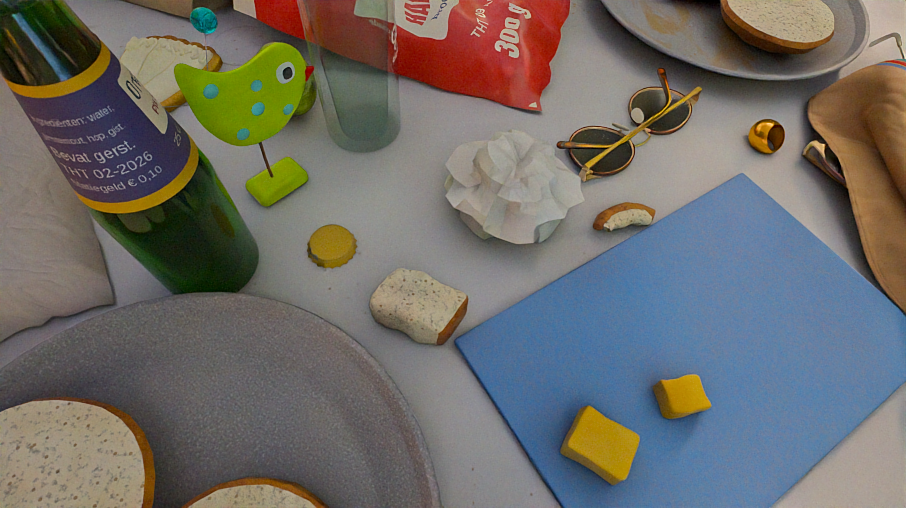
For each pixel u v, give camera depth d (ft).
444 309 0.853
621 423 0.835
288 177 1.050
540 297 0.950
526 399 0.848
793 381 0.888
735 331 0.934
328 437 0.803
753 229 1.060
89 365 0.825
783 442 0.832
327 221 1.040
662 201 1.112
